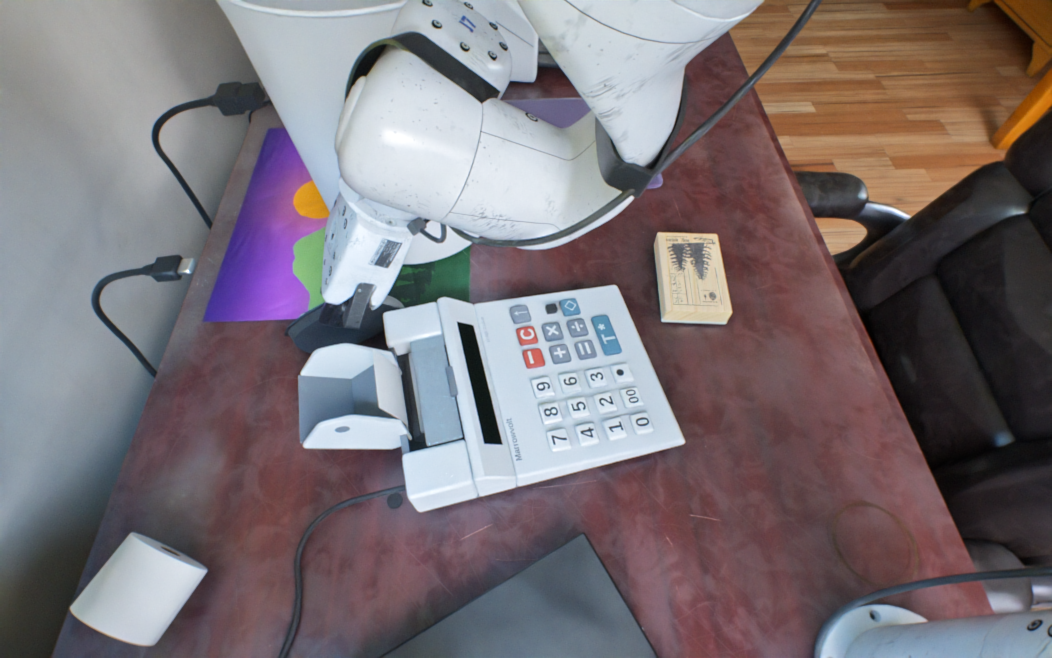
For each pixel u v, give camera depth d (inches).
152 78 28.76
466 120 10.32
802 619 16.92
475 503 18.89
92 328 24.02
